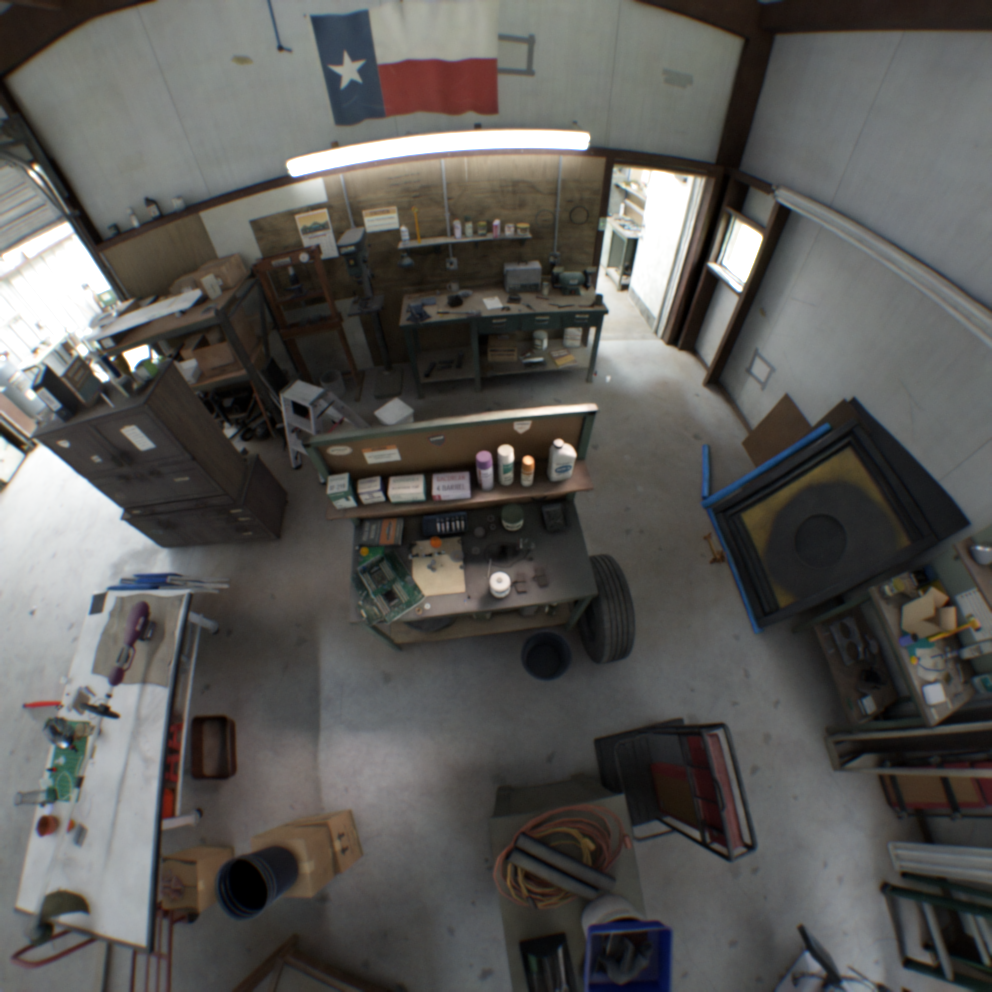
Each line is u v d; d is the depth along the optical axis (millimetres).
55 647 2102
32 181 1468
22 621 2186
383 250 3049
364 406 3754
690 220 3196
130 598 1727
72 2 898
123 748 1234
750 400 3419
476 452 1635
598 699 2182
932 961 852
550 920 916
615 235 4963
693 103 2257
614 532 2891
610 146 2611
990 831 946
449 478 1624
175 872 1158
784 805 1640
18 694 1798
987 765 1031
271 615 2483
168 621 1666
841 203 1809
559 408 1477
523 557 1842
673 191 3282
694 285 3782
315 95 1967
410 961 1226
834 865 1346
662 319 4256
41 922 591
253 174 2342
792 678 2134
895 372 1771
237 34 1456
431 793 1847
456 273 3365
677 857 1552
